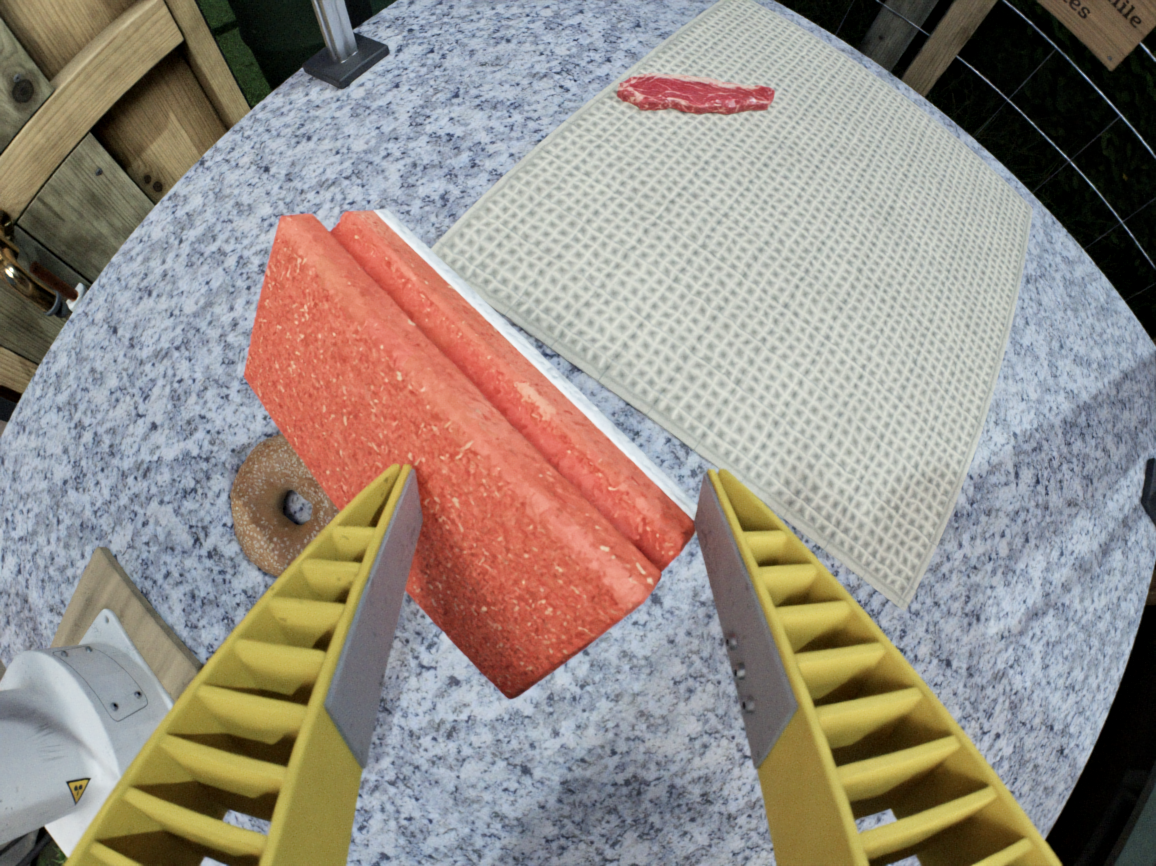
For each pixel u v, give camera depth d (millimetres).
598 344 346
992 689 312
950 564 333
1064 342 392
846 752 80
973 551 337
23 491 287
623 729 296
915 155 419
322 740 68
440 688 294
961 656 317
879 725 75
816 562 104
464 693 294
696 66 417
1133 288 1353
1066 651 322
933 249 392
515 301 349
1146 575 345
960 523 341
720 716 301
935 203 407
